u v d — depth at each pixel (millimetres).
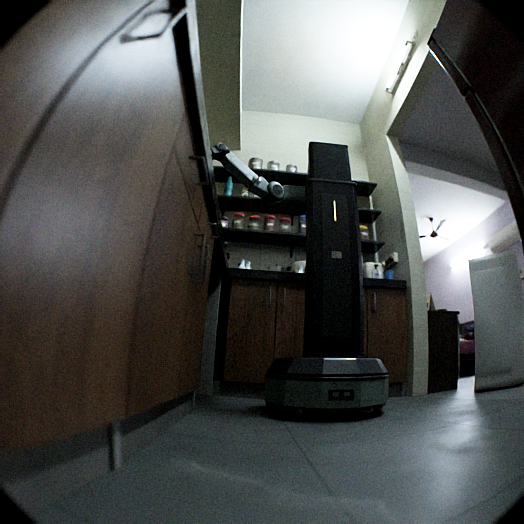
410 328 1894
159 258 566
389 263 2282
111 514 209
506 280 1376
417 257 2026
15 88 116
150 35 281
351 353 1182
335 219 1380
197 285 1001
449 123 2800
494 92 467
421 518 217
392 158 2322
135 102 345
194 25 433
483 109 549
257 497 349
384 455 540
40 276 206
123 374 398
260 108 3077
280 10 1812
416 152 3295
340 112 3023
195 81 551
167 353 653
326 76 2546
